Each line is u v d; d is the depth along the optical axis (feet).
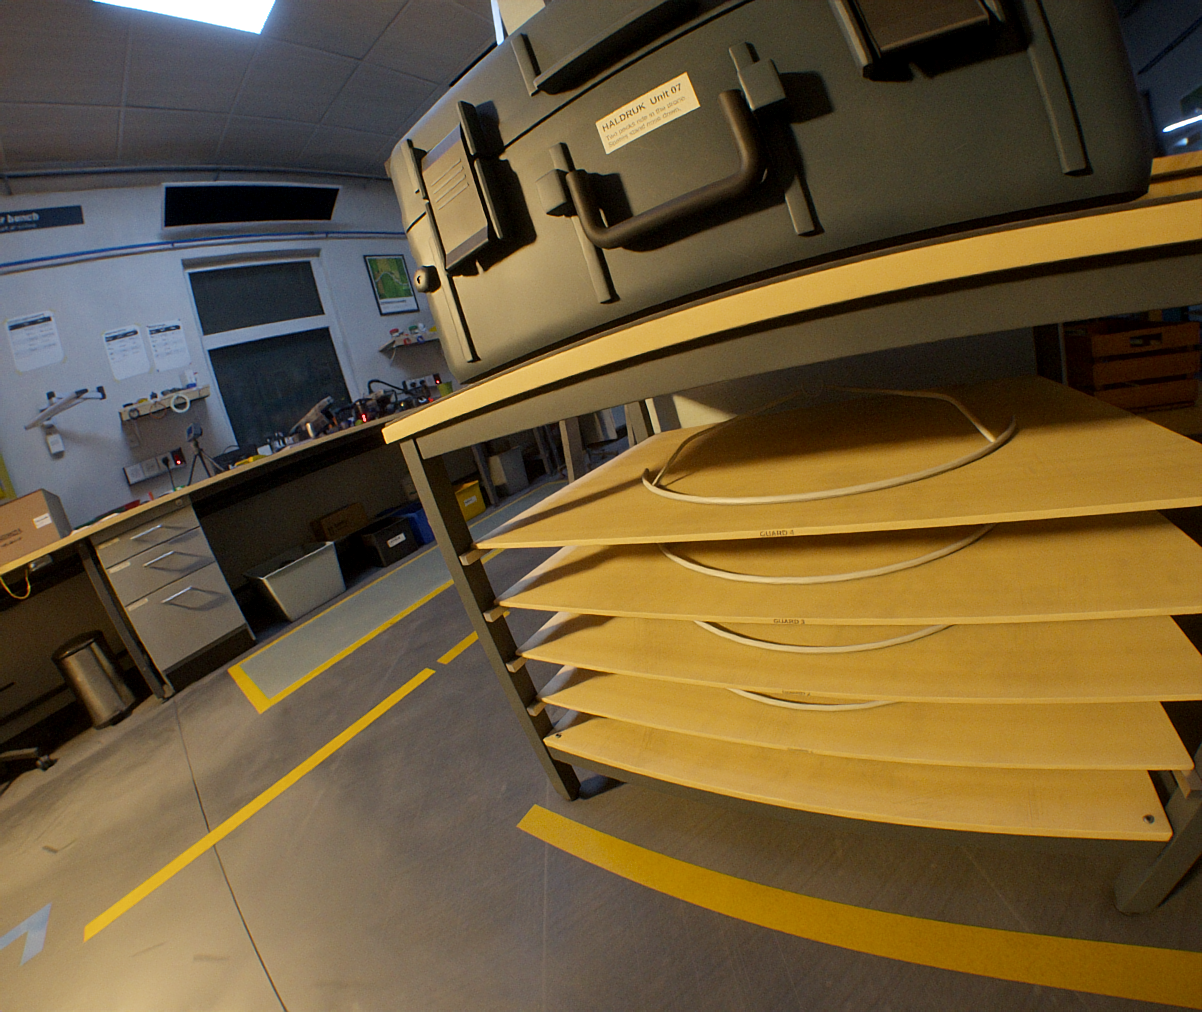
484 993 1.127
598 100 0.763
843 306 0.679
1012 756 0.814
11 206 3.575
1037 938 0.708
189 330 6.442
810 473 1.257
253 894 1.621
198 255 6.430
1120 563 0.667
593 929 1.326
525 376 1.075
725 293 0.760
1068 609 0.649
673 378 0.917
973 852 1.064
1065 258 0.416
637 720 1.528
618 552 1.811
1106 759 0.651
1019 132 0.417
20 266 3.877
